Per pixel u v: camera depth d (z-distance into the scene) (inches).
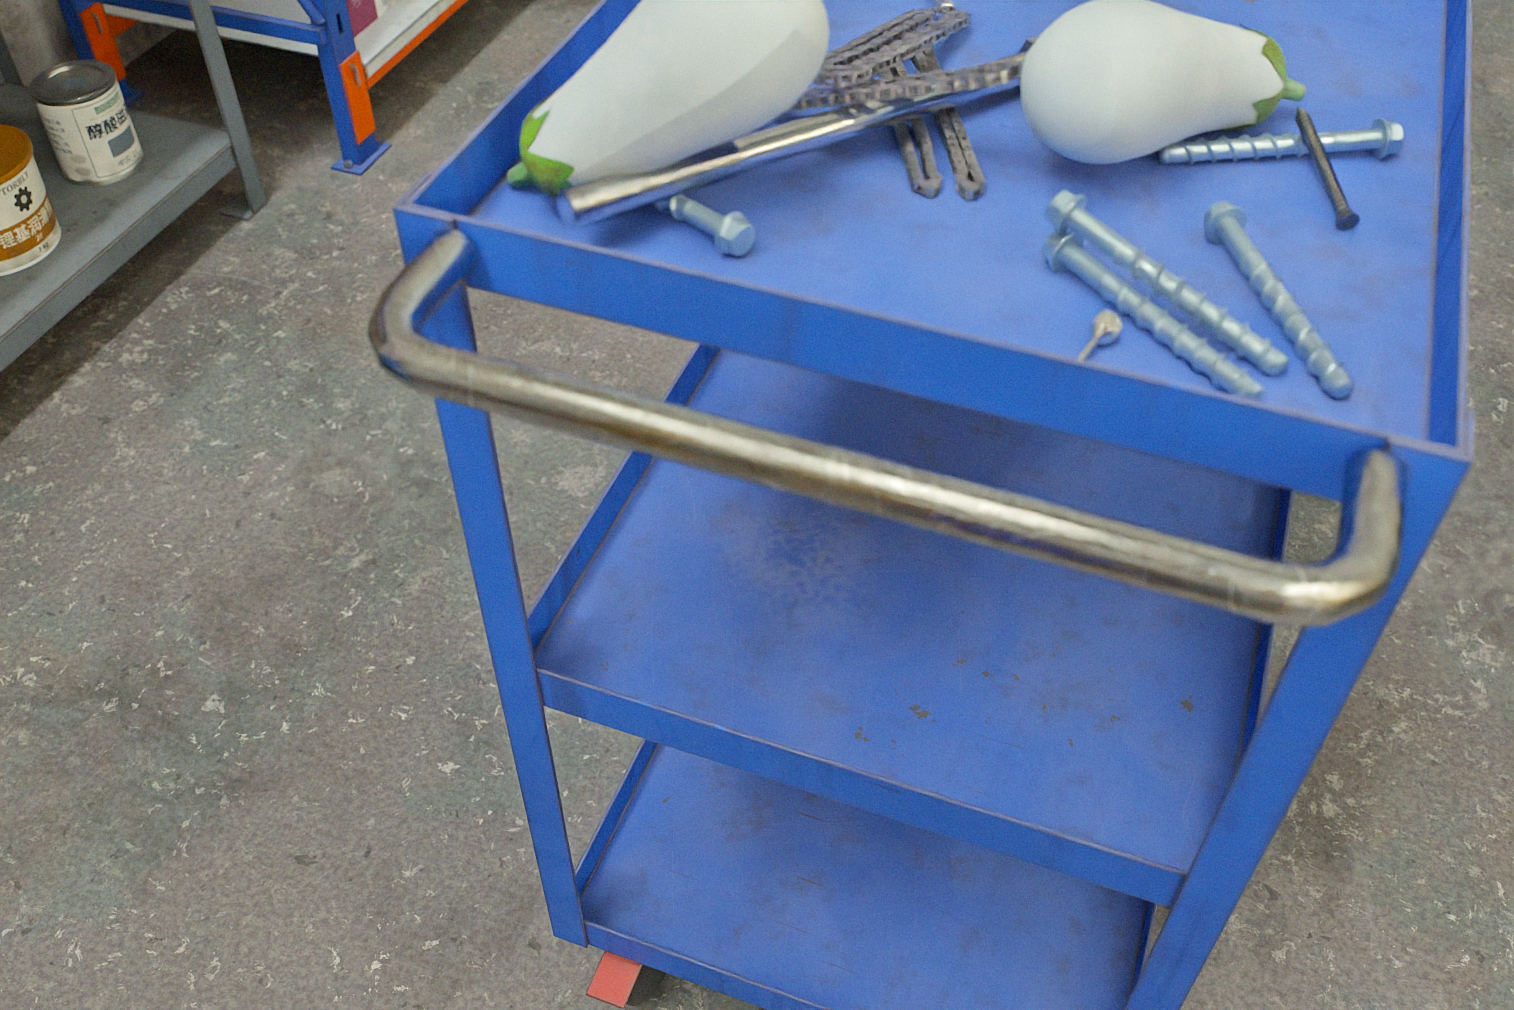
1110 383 21.04
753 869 44.97
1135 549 18.67
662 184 24.81
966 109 28.70
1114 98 24.20
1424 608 59.40
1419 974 47.90
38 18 83.57
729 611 35.92
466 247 23.53
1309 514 63.26
